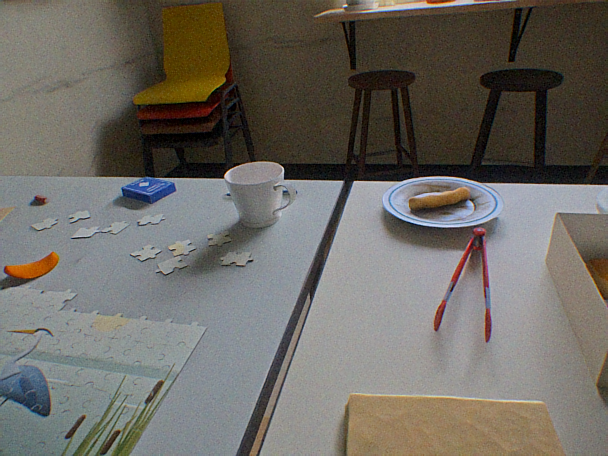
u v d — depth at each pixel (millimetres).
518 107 2262
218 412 423
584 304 444
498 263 588
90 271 667
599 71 2095
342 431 393
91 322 557
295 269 621
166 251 698
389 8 1959
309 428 398
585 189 748
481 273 573
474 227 674
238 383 452
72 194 946
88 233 774
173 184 896
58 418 432
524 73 1899
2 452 404
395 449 349
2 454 402
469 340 473
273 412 418
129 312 571
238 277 617
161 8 2471
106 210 857
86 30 2066
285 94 2537
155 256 684
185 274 636
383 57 2306
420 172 2562
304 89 2495
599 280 495
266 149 2741
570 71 2125
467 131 2385
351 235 688
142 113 2176
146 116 2165
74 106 2017
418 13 1852
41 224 824
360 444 356
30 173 1804
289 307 549
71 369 488
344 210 763
